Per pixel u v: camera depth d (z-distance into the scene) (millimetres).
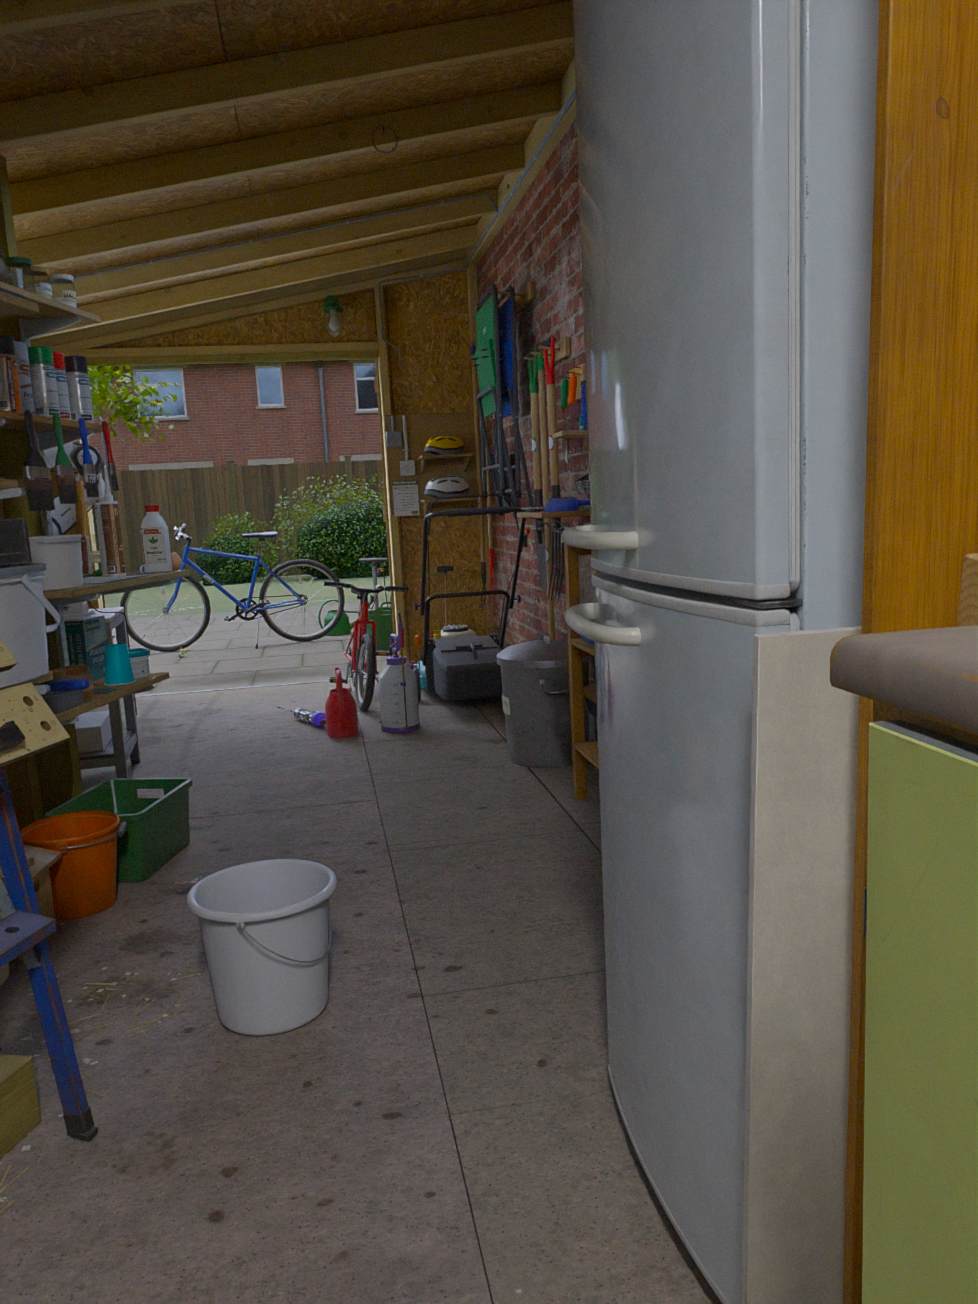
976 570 533
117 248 3937
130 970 2264
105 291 4515
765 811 932
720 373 995
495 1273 1320
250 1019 1929
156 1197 1501
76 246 3909
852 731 931
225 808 3479
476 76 3343
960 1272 438
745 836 1037
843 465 963
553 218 3970
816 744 927
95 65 2651
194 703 5473
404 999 2065
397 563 5862
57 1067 1633
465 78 3337
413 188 4098
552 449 3984
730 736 1046
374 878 2748
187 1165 1572
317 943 1967
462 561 6004
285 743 4411
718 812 1086
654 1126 1367
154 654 7550
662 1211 1417
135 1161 1588
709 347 1010
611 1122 1625
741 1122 1105
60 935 2477
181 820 3048
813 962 977
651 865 1289
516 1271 1321
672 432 1107
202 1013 2051
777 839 941
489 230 5006
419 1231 1402
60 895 2548
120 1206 1486
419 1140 1604
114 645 2940
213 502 15550
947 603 857
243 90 2825
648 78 1087
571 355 3868
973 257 804
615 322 1263
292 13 2628
